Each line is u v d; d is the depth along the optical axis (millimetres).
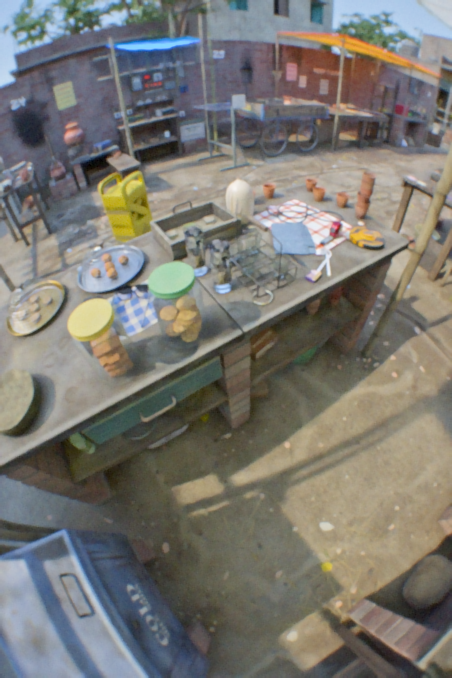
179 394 816
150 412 792
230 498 1258
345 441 1411
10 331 802
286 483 1295
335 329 1350
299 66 4364
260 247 946
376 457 1338
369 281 1281
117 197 1837
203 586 983
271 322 846
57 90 2698
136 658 357
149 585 739
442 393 1534
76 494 980
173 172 3861
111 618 425
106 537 733
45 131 3070
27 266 2564
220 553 1088
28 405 599
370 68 5014
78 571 486
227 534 1146
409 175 1898
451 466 1241
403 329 1866
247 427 1490
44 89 2564
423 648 349
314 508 1206
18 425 576
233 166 3792
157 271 658
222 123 4718
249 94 4471
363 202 1107
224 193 3240
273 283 906
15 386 650
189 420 1092
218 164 3987
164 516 1199
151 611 604
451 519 955
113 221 2047
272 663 714
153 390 732
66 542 531
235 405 1241
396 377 1632
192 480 1317
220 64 3717
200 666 512
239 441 1443
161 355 753
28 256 2691
